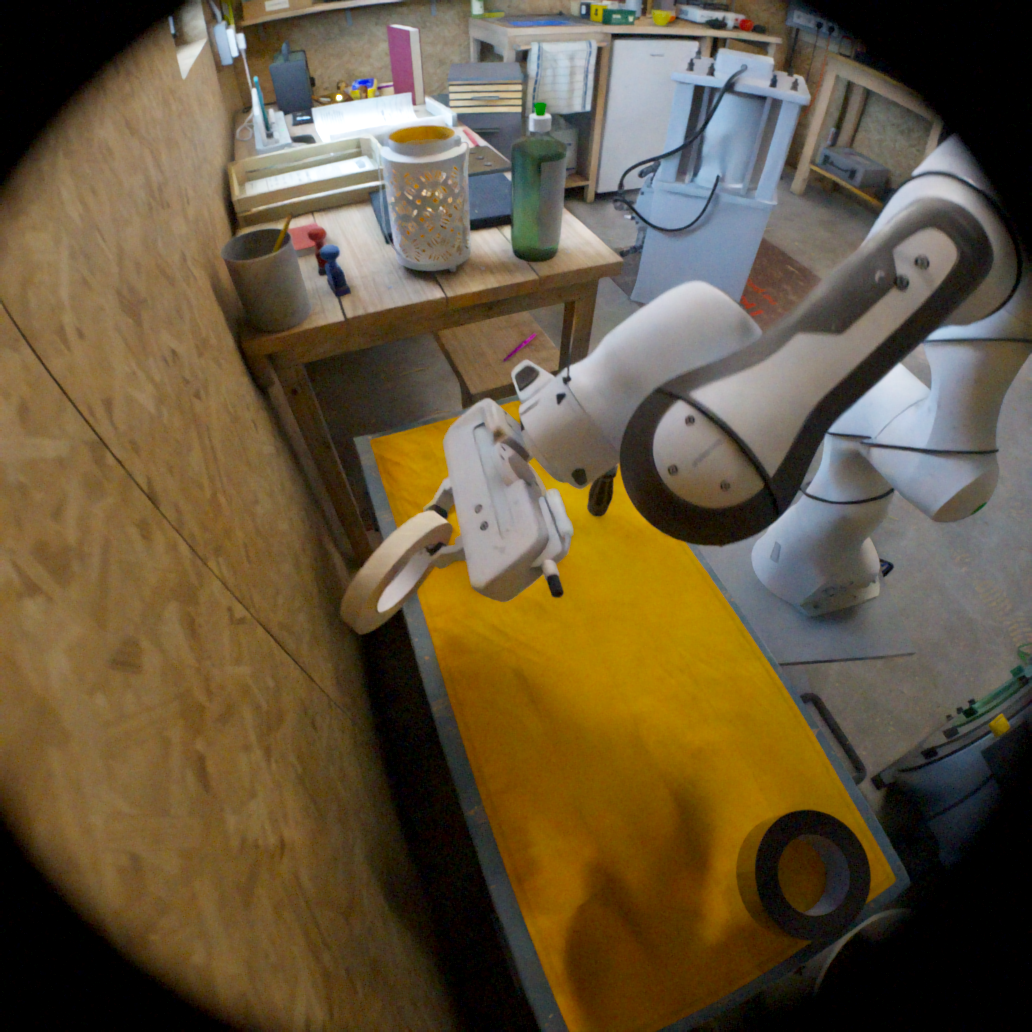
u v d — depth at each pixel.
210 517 0.421
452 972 0.785
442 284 0.824
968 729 0.749
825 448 0.662
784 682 0.600
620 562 0.705
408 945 0.576
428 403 1.755
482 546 0.408
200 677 0.309
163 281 0.455
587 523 0.745
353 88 1.553
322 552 0.989
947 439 0.498
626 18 2.068
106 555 0.243
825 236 2.561
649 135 2.559
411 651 1.224
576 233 0.930
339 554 1.251
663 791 0.531
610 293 2.165
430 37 2.294
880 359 0.245
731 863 0.484
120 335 0.329
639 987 0.421
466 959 0.852
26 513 0.188
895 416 0.551
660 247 1.918
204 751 0.280
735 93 1.455
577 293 0.935
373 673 1.187
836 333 0.251
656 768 0.546
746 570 0.850
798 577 0.775
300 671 0.556
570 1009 0.412
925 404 0.519
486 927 0.886
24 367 0.208
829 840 0.452
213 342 0.599
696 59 1.631
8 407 0.191
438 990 0.627
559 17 2.255
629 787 0.535
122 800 0.191
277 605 0.549
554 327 2.016
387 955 0.474
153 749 0.229
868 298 0.247
